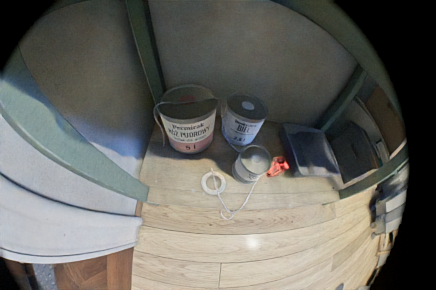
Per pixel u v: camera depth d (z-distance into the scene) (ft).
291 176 1.376
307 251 1.227
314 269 1.005
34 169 0.319
